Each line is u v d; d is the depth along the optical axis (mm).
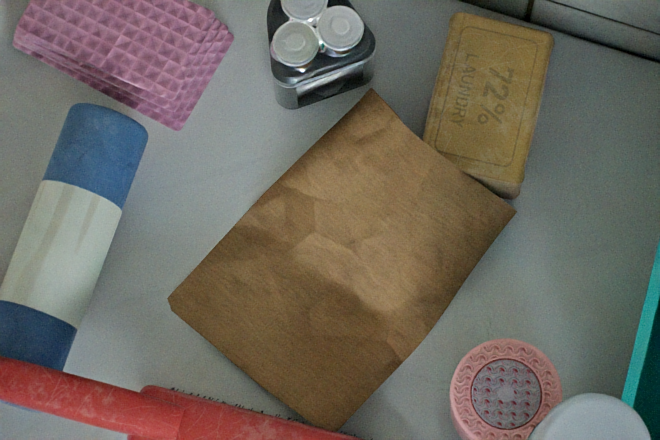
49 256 1035
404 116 1106
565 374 1066
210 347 1071
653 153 1099
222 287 1071
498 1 1116
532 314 1075
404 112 1106
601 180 1095
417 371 1067
